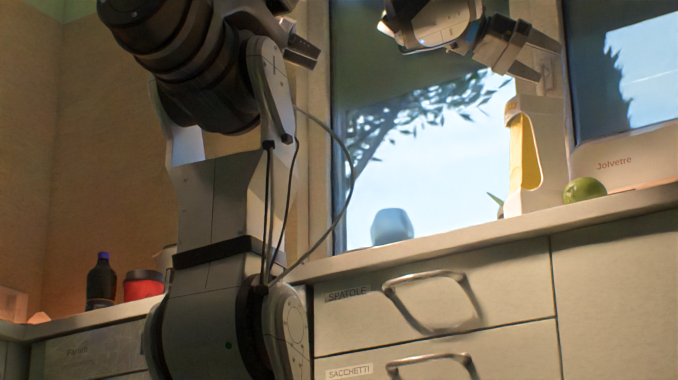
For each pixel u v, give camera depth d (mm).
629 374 1635
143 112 3167
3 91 3201
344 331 1912
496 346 1756
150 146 3111
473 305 1798
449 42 1746
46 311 3125
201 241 1496
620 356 1649
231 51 1511
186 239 1508
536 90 2547
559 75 2526
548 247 1761
